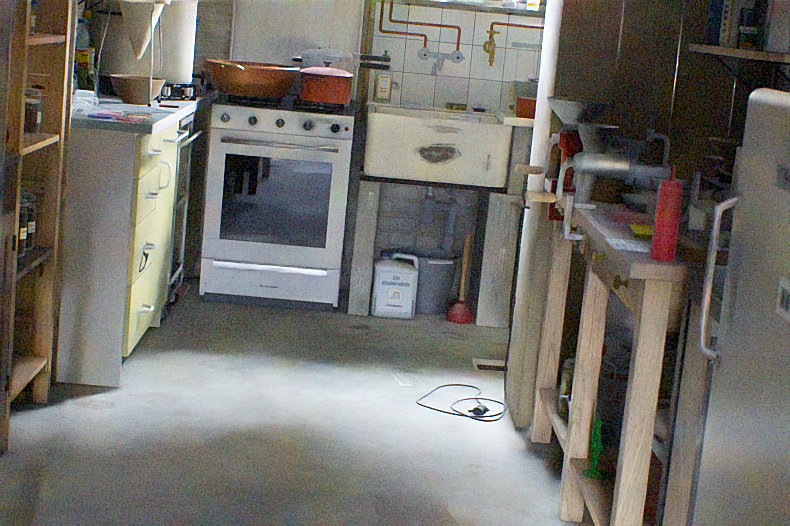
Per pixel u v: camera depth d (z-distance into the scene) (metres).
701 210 3.690
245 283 6.440
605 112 4.722
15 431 4.387
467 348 6.063
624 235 3.562
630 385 3.243
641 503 3.267
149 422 4.611
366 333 6.164
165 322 6.015
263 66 6.237
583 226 3.852
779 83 4.571
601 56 4.693
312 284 6.445
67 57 4.552
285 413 4.857
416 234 7.038
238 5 6.818
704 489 2.572
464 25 6.865
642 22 4.677
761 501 2.224
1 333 4.026
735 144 4.337
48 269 4.636
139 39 5.563
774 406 2.202
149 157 5.070
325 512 3.947
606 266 3.712
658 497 3.203
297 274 6.437
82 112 5.052
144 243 5.136
